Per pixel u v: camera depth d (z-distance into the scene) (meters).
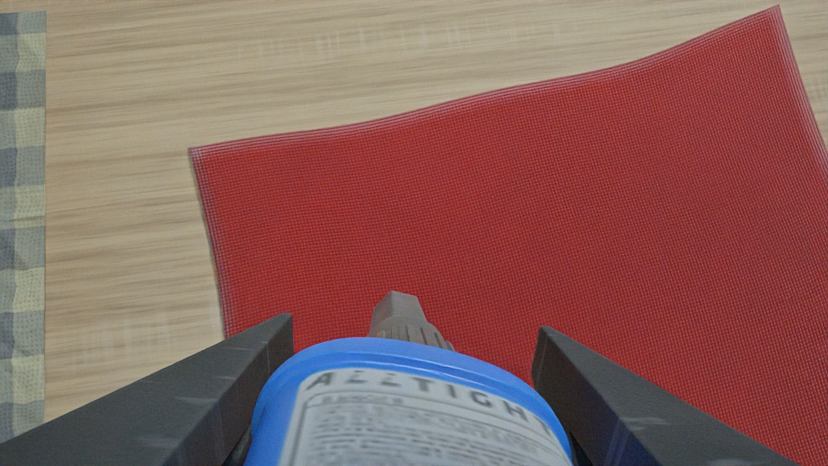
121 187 0.297
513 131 0.307
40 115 0.302
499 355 0.285
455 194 0.300
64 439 0.061
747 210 0.303
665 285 0.294
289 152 0.301
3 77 0.305
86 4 0.316
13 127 0.300
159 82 0.309
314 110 0.308
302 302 0.287
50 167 0.298
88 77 0.308
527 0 0.325
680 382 0.285
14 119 0.301
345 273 0.290
